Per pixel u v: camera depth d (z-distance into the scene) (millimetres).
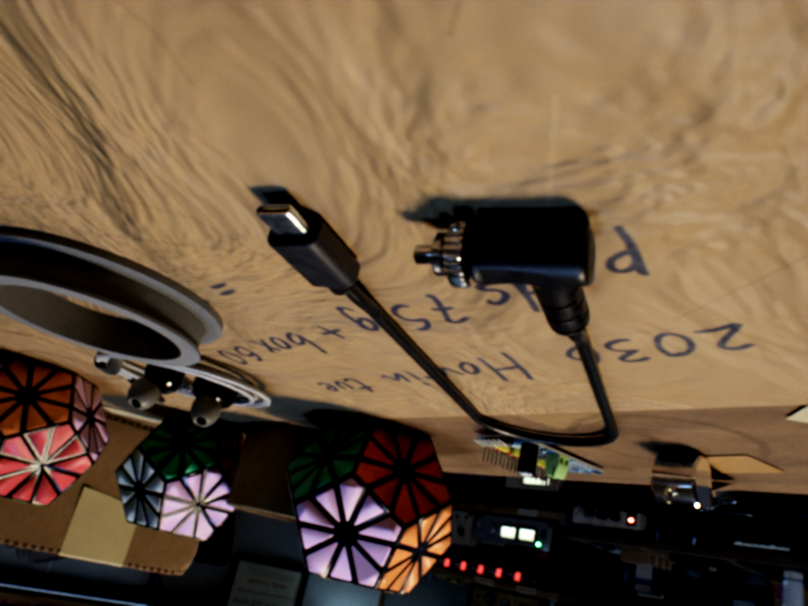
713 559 1667
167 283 178
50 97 108
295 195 121
